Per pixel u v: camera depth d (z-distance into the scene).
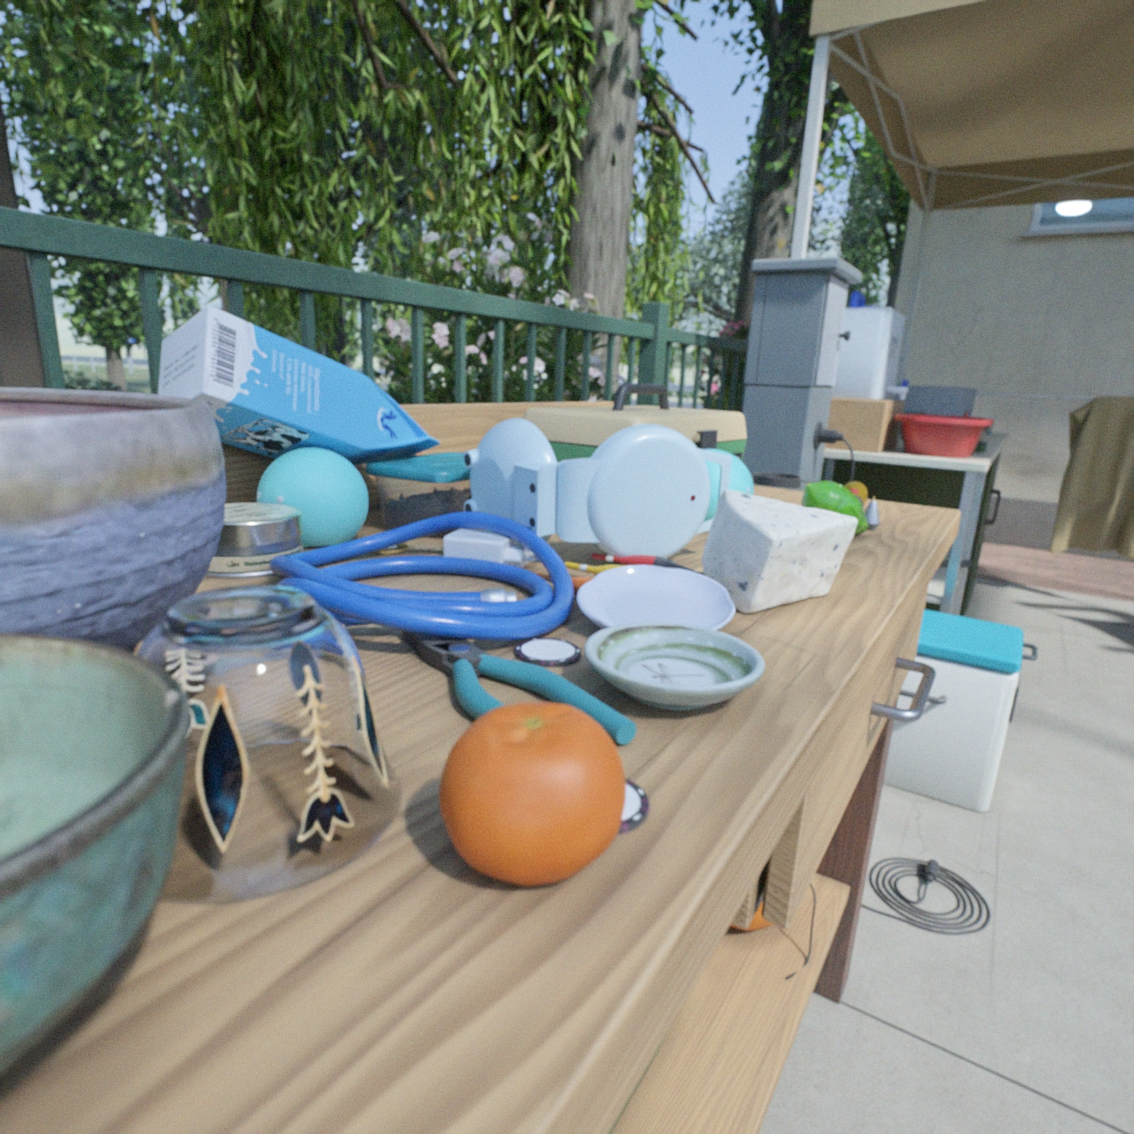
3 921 0.122
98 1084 0.170
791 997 0.933
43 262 0.806
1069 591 3.798
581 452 0.892
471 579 0.594
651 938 0.222
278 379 0.641
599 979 0.206
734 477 0.806
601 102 4.388
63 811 0.212
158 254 0.899
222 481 0.358
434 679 0.400
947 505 2.620
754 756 0.333
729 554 0.542
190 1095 0.169
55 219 0.801
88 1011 0.189
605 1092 0.193
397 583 0.575
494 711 0.253
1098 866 1.582
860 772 0.688
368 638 0.456
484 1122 0.166
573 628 0.490
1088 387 4.475
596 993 0.202
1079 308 4.422
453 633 0.420
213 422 0.357
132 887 0.153
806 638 0.491
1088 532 3.558
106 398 0.424
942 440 2.063
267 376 0.633
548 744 0.235
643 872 0.252
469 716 0.359
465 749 0.240
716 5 6.941
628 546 0.639
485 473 0.662
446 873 0.247
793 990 0.944
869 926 1.376
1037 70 2.780
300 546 0.606
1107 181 3.281
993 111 3.052
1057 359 4.530
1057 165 3.363
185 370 0.606
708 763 0.325
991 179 3.506
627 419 0.852
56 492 0.255
